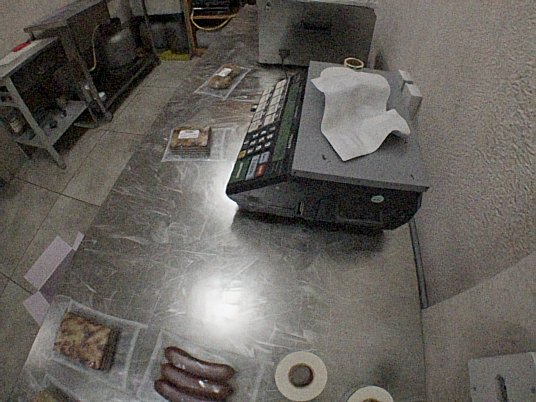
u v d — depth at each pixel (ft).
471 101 1.618
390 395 0.967
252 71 3.697
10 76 3.497
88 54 7.395
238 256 1.741
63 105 5.582
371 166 1.456
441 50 2.088
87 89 5.978
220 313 1.429
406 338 1.221
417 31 2.622
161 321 1.360
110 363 1.098
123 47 6.935
